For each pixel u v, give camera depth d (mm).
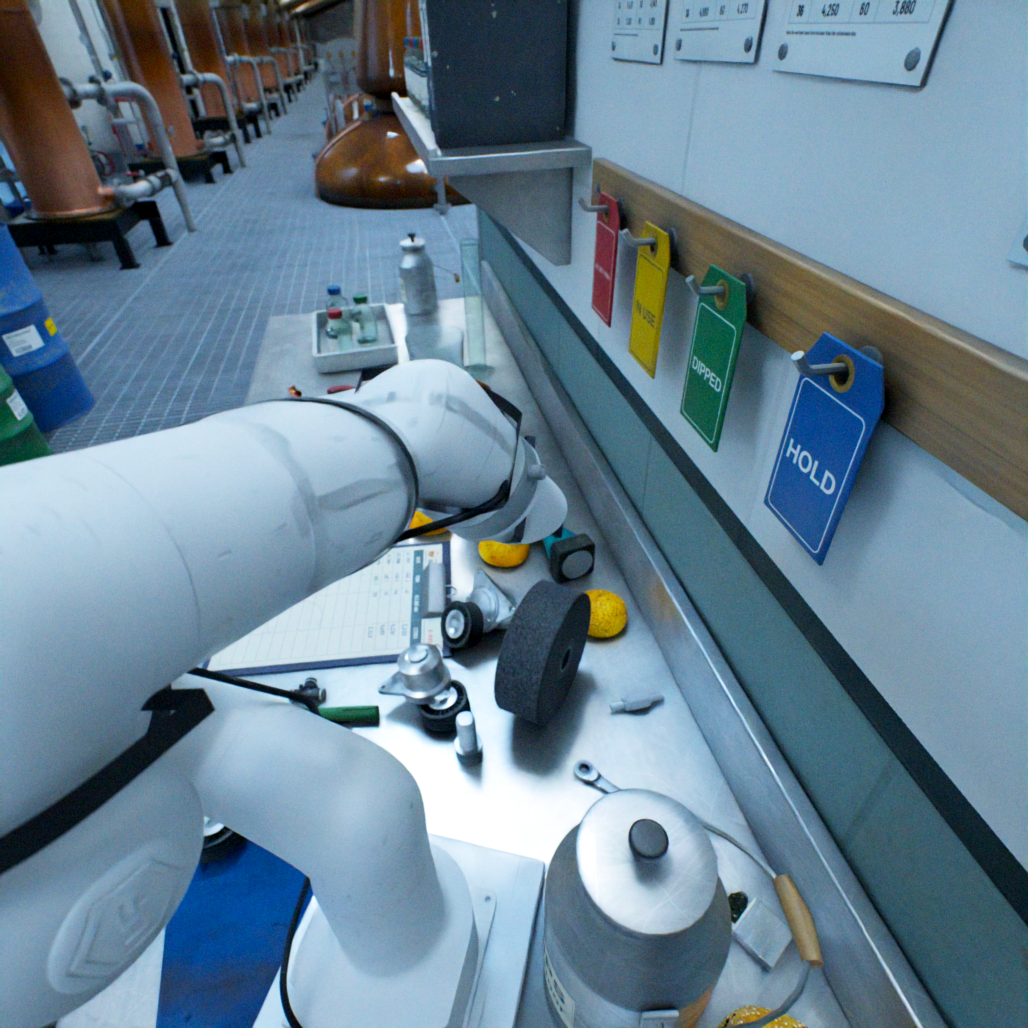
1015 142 295
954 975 413
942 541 366
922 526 379
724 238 519
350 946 424
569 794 652
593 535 981
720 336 505
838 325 401
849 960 484
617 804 411
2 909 163
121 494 175
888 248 374
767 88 464
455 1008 457
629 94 702
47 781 160
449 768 680
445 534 997
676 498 734
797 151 441
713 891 369
